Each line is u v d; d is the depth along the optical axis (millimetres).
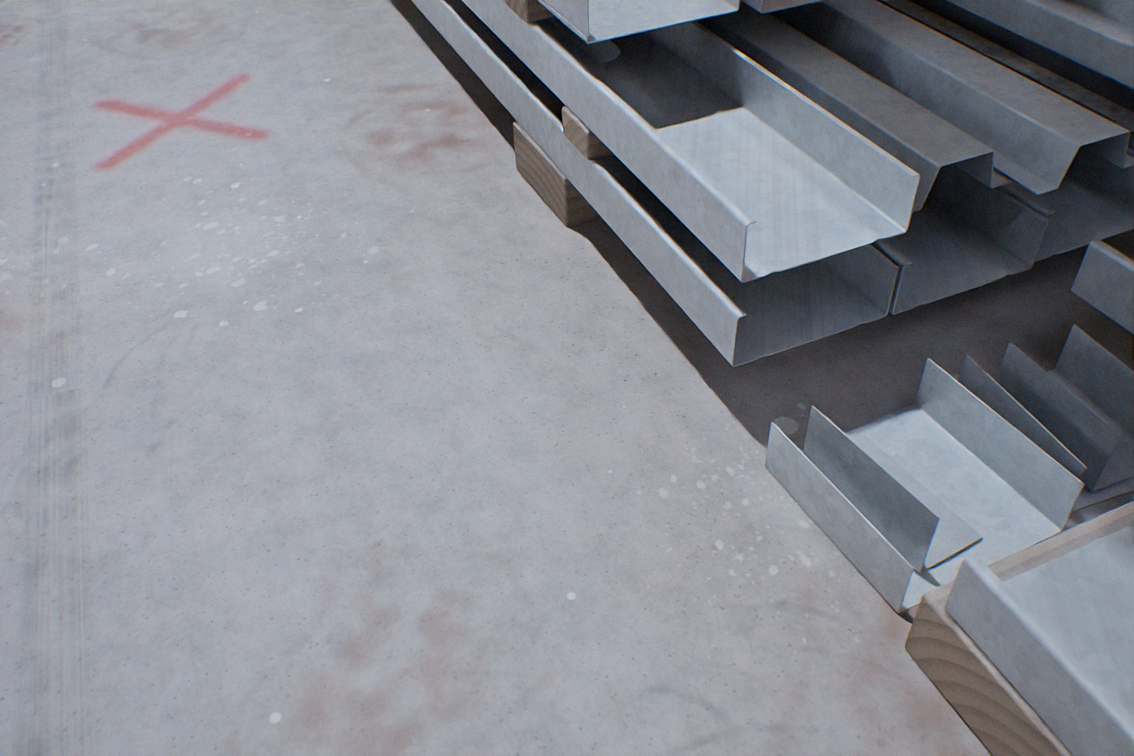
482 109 762
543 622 401
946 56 540
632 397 502
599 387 509
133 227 651
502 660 388
